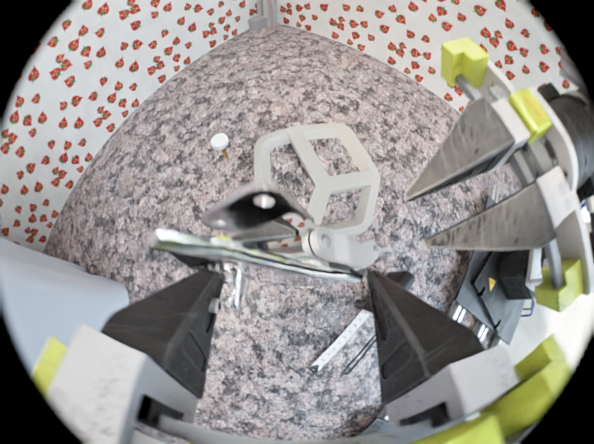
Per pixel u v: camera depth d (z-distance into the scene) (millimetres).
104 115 276
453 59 76
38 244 218
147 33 232
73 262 242
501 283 227
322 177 291
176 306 56
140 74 292
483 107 62
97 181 289
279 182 299
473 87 81
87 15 96
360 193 299
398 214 293
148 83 326
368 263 100
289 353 235
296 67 376
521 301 229
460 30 214
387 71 392
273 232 65
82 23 99
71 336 110
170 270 257
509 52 170
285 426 200
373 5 280
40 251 227
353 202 295
